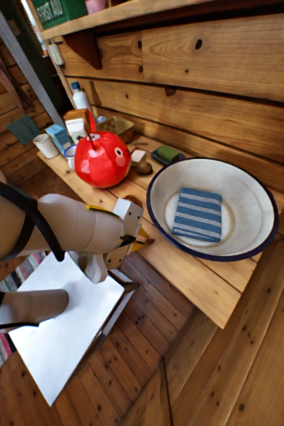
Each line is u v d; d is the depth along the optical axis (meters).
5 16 1.855
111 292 0.463
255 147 0.385
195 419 0.326
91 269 0.186
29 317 0.311
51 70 2.856
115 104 0.676
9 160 1.538
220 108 0.379
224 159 0.481
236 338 0.401
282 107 0.292
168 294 0.900
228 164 0.367
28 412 0.677
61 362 0.376
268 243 0.245
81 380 0.723
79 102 0.678
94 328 0.412
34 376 0.366
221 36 0.280
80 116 0.618
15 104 1.308
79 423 0.636
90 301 0.455
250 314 0.419
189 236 0.364
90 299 0.459
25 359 0.389
